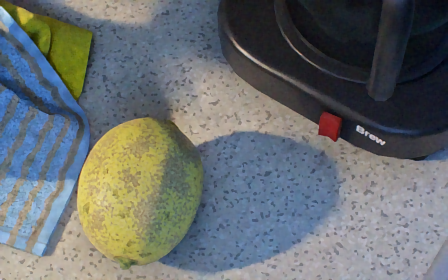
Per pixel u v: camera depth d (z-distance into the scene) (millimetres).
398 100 512
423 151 520
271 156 541
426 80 519
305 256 504
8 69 540
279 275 498
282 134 550
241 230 515
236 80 573
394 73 440
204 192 529
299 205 522
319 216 518
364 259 502
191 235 514
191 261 505
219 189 530
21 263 506
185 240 512
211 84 572
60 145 534
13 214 519
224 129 553
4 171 520
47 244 510
